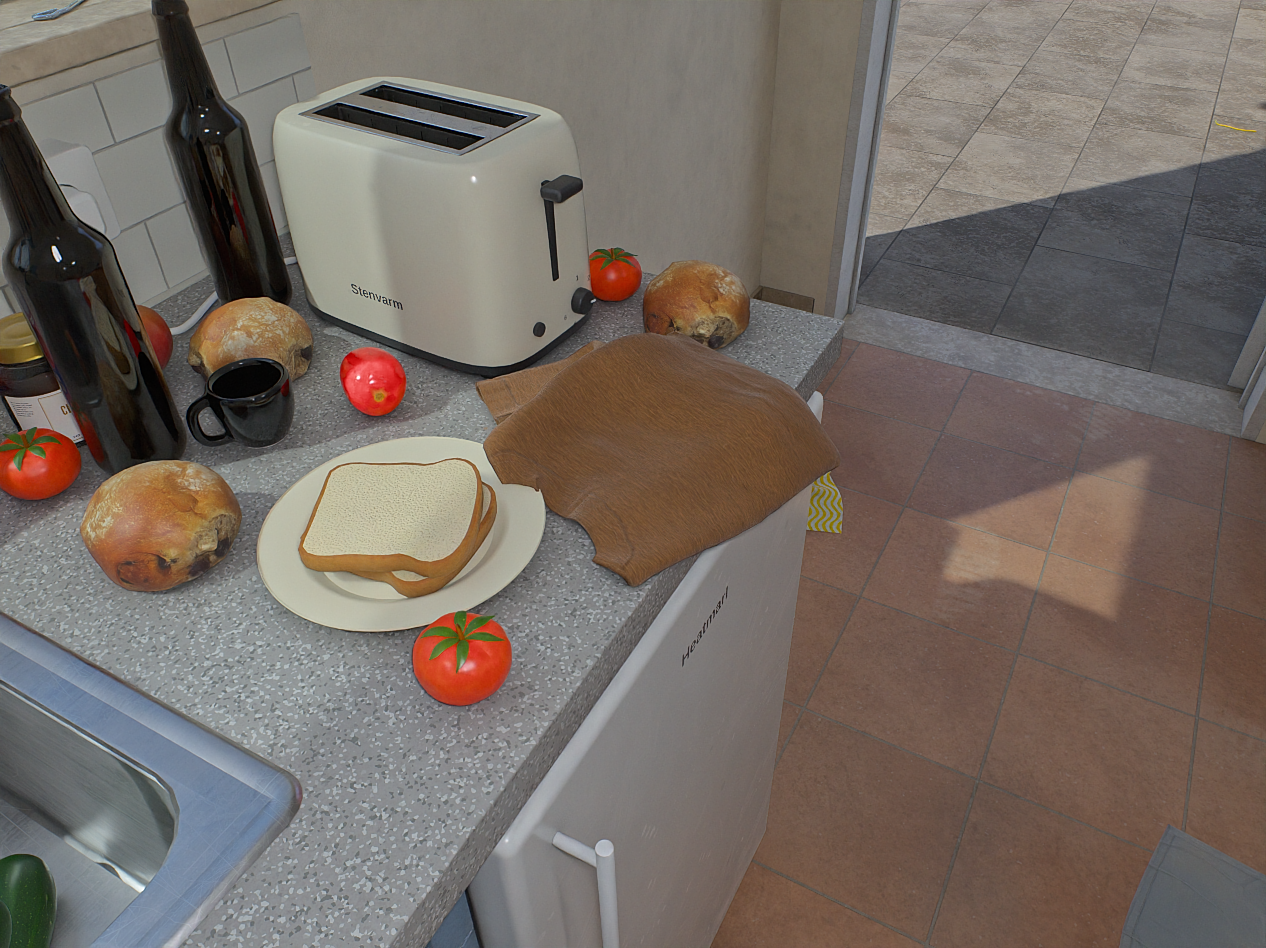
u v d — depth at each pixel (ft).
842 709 5.467
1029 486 6.936
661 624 2.328
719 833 3.689
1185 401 7.709
